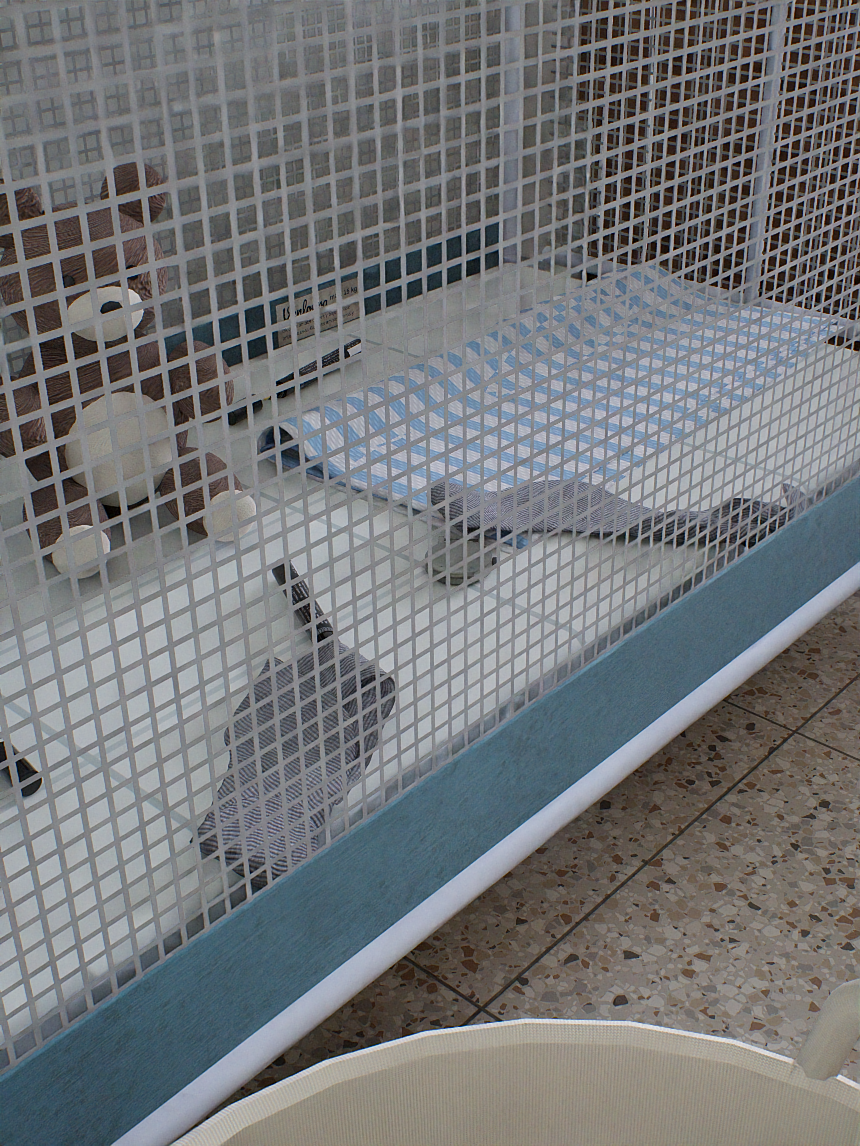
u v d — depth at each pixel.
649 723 0.854
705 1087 0.544
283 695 0.770
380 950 0.701
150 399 0.929
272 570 0.899
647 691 0.838
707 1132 0.555
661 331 1.266
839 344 1.515
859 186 1.432
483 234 0.591
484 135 0.571
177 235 0.473
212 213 0.482
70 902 0.539
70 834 0.695
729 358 1.203
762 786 1.119
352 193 1.336
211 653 0.553
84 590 0.898
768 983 0.941
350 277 1.368
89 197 1.123
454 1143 0.566
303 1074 0.531
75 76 1.078
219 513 0.913
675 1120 0.556
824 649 1.287
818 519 0.942
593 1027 0.547
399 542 0.946
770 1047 0.895
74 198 1.171
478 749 0.718
